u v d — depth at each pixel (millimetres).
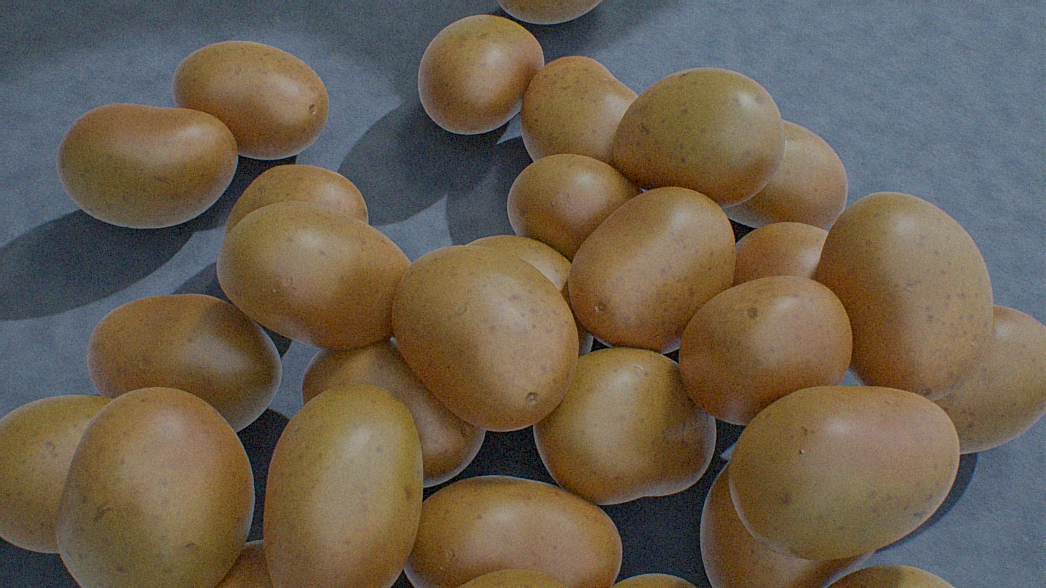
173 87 527
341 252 387
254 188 464
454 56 521
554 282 440
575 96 510
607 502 402
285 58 531
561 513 379
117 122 479
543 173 460
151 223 504
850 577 373
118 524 333
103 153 476
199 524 340
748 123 432
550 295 391
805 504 324
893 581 362
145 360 413
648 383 399
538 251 451
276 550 334
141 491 332
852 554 343
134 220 499
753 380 357
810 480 322
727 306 369
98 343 427
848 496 322
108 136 476
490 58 519
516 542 365
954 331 377
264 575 369
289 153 532
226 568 360
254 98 513
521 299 380
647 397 395
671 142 445
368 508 333
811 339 355
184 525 337
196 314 417
